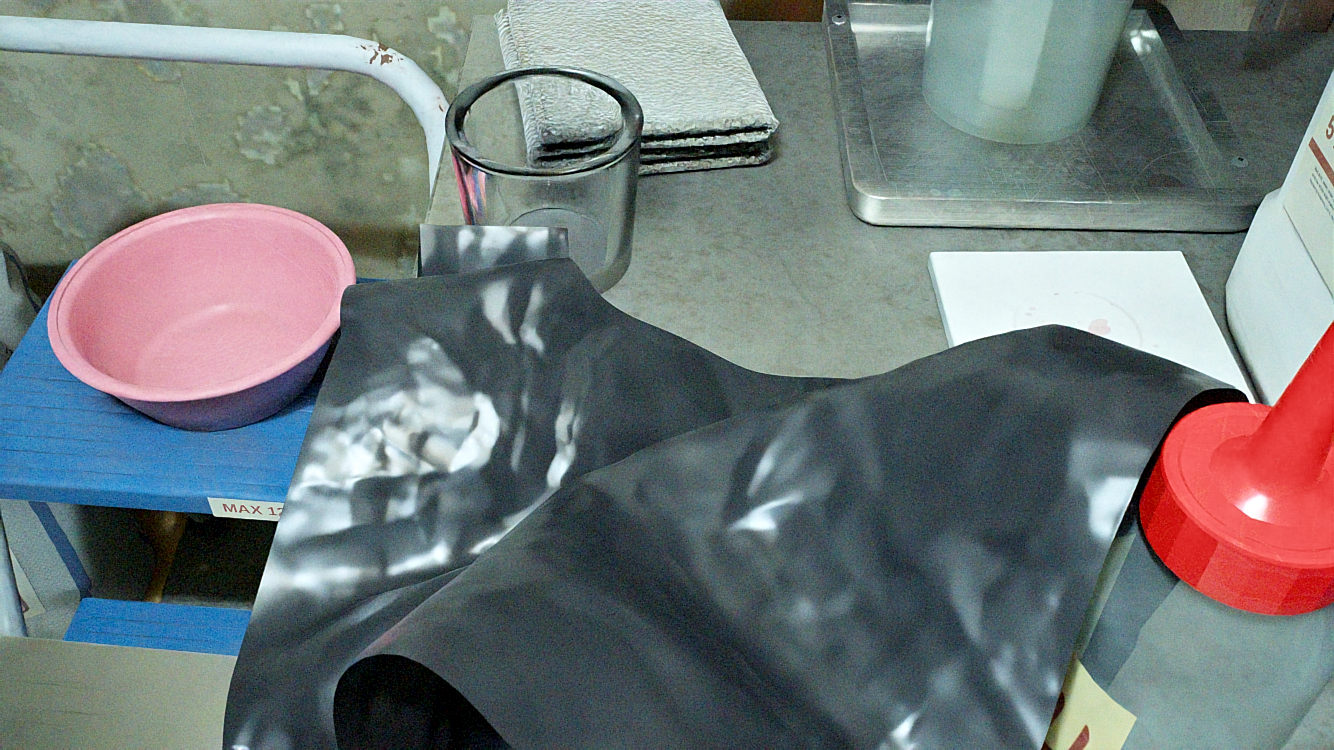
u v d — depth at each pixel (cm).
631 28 60.7
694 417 45.7
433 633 22.5
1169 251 52.9
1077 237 54.7
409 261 128.3
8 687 57.0
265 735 36.2
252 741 36.2
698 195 56.4
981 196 53.7
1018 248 54.1
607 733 22.2
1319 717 38.4
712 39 60.4
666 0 62.6
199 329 97.6
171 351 95.8
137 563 136.9
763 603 29.3
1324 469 26.2
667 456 32.0
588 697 22.7
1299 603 25.5
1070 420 26.8
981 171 57.5
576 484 31.2
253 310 99.1
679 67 58.7
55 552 120.6
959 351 29.5
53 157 120.0
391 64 78.6
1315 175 43.6
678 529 30.8
